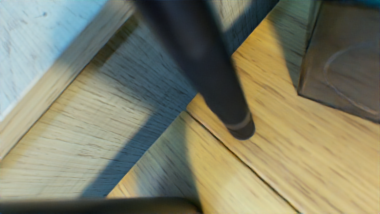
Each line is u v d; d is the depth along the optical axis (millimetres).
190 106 152
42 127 145
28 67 123
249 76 145
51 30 127
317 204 113
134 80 176
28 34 133
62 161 175
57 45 121
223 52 59
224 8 198
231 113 90
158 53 176
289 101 132
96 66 146
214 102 79
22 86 120
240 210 123
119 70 160
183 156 143
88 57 131
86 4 124
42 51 123
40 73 119
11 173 150
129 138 216
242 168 129
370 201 107
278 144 127
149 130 231
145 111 208
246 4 216
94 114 169
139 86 183
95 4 121
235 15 215
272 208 119
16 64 127
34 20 135
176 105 238
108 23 127
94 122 173
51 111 143
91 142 184
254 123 135
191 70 58
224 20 208
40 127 144
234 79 73
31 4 141
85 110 161
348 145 116
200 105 150
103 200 74
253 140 132
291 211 116
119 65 158
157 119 229
